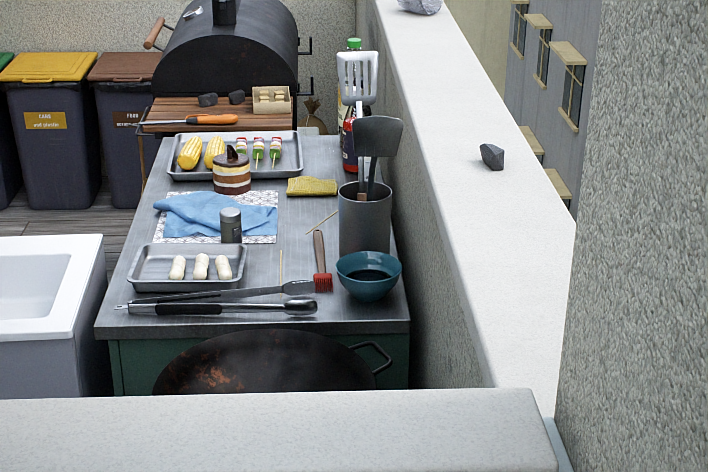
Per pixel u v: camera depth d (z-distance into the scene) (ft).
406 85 6.537
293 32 10.690
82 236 6.604
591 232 2.435
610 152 2.274
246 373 5.303
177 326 5.642
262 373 5.316
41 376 5.677
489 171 5.163
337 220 6.930
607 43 2.285
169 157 8.017
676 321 1.882
